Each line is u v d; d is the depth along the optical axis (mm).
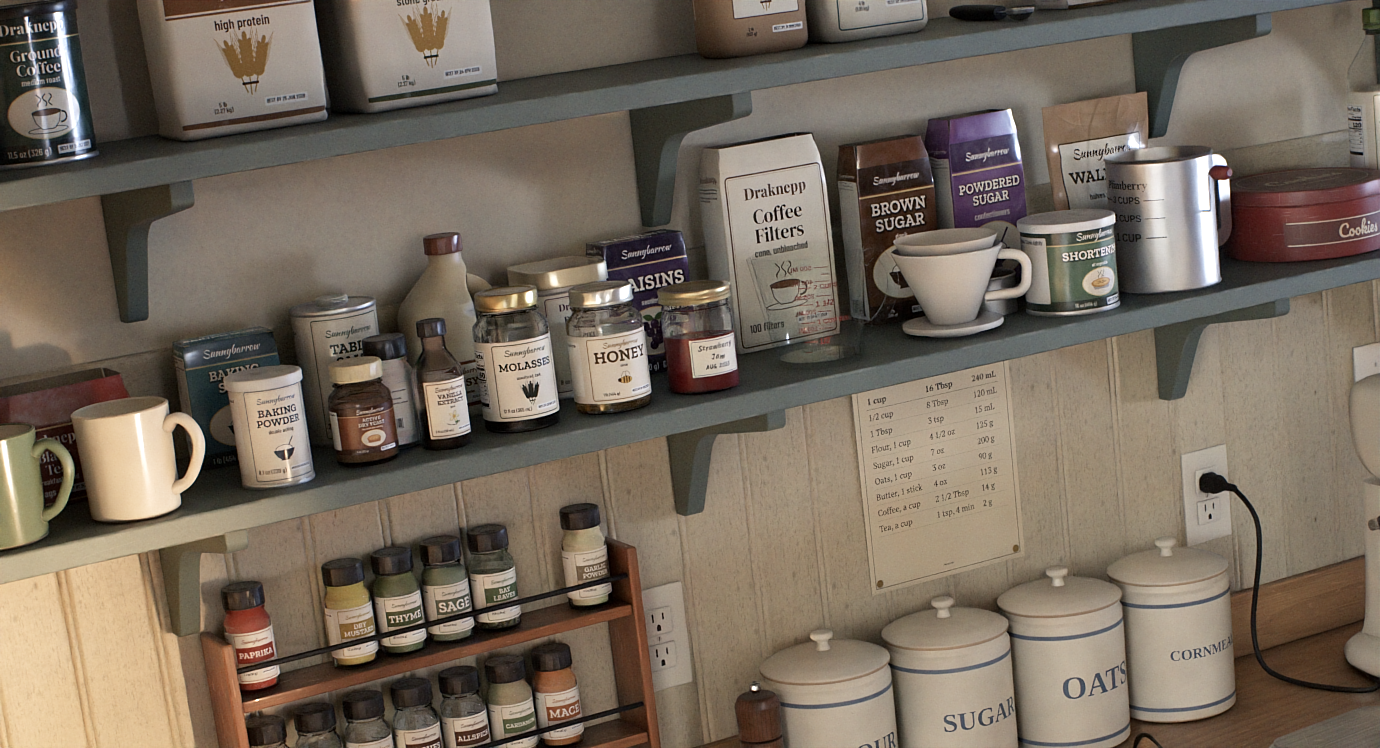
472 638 2701
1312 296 3253
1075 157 2962
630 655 2797
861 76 2881
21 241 2453
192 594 2544
